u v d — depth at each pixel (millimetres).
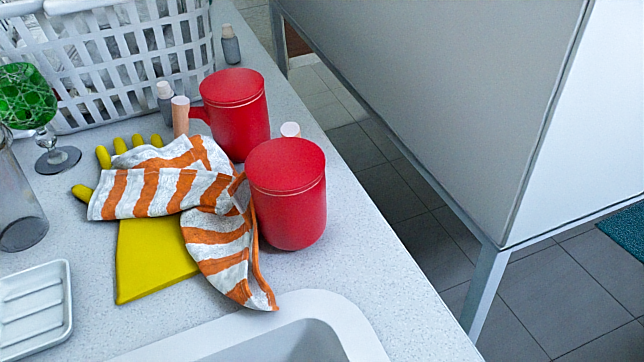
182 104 593
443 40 614
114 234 575
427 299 487
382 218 576
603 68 464
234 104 580
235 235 538
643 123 568
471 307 799
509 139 549
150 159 593
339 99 2403
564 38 432
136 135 701
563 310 1454
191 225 541
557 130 502
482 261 720
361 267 521
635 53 469
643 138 593
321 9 1005
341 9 903
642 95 526
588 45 432
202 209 545
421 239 1690
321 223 521
